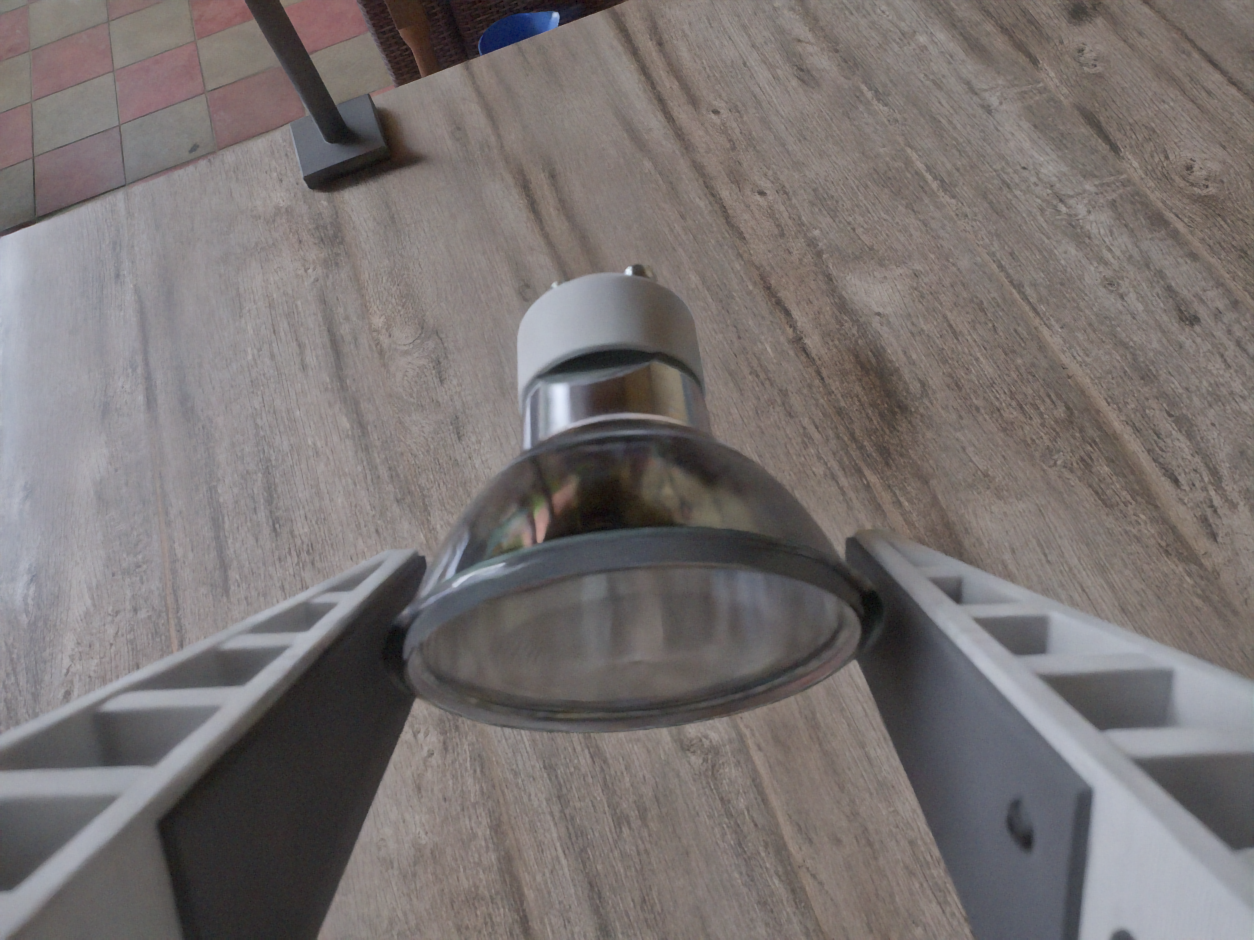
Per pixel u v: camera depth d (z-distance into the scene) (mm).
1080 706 63
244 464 501
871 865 365
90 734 64
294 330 541
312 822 69
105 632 465
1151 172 502
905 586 84
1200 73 530
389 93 628
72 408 538
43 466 521
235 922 56
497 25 1335
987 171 520
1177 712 62
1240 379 438
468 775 405
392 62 1634
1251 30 540
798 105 566
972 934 349
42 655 465
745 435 464
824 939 355
